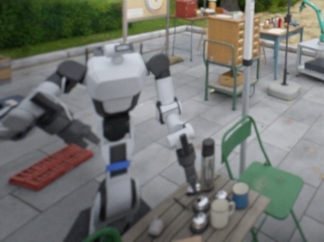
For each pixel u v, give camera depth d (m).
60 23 6.022
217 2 9.680
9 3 5.444
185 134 1.474
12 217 2.356
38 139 3.148
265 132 3.361
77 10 6.245
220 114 3.700
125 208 1.624
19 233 2.241
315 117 3.748
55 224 2.252
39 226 2.258
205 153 1.627
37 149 3.004
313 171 2.787
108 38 6.416
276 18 5.672
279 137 3.282
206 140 1.656
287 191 1.896
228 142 1.907
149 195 2.438
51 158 2.854
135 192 1.657
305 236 2.152
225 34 3.761
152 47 6.331
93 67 1.572
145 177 2.624
